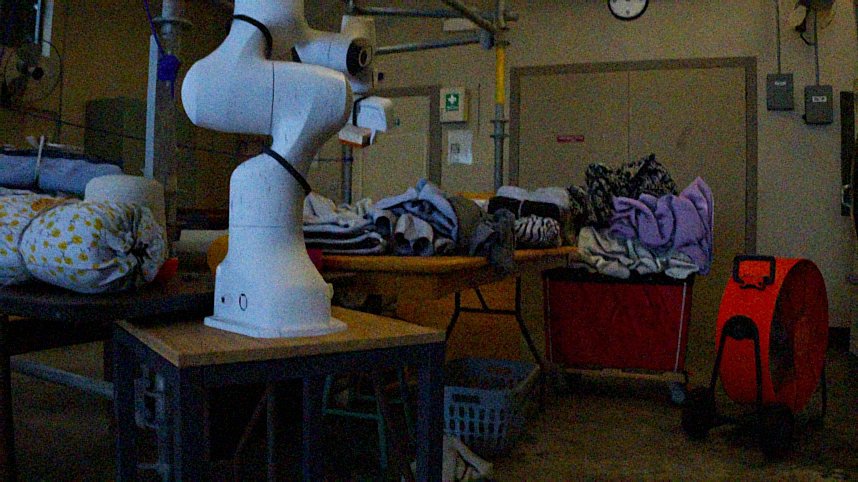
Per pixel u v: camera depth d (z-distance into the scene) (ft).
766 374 7.988
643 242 10.446
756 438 8.533
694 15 16.500
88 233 2.671
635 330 10.495
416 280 4.891
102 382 6.350
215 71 2.993
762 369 8.013
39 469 6.823
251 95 3.024
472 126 18.886
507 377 9.505
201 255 4.750
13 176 3.808
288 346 2.606
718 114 16.302
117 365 3.347
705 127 16.434
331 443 8.369
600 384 11.873
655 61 16.876
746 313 8.219
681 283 10.150
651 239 10.369
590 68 17.538
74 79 17.134
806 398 8.735
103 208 2.772
